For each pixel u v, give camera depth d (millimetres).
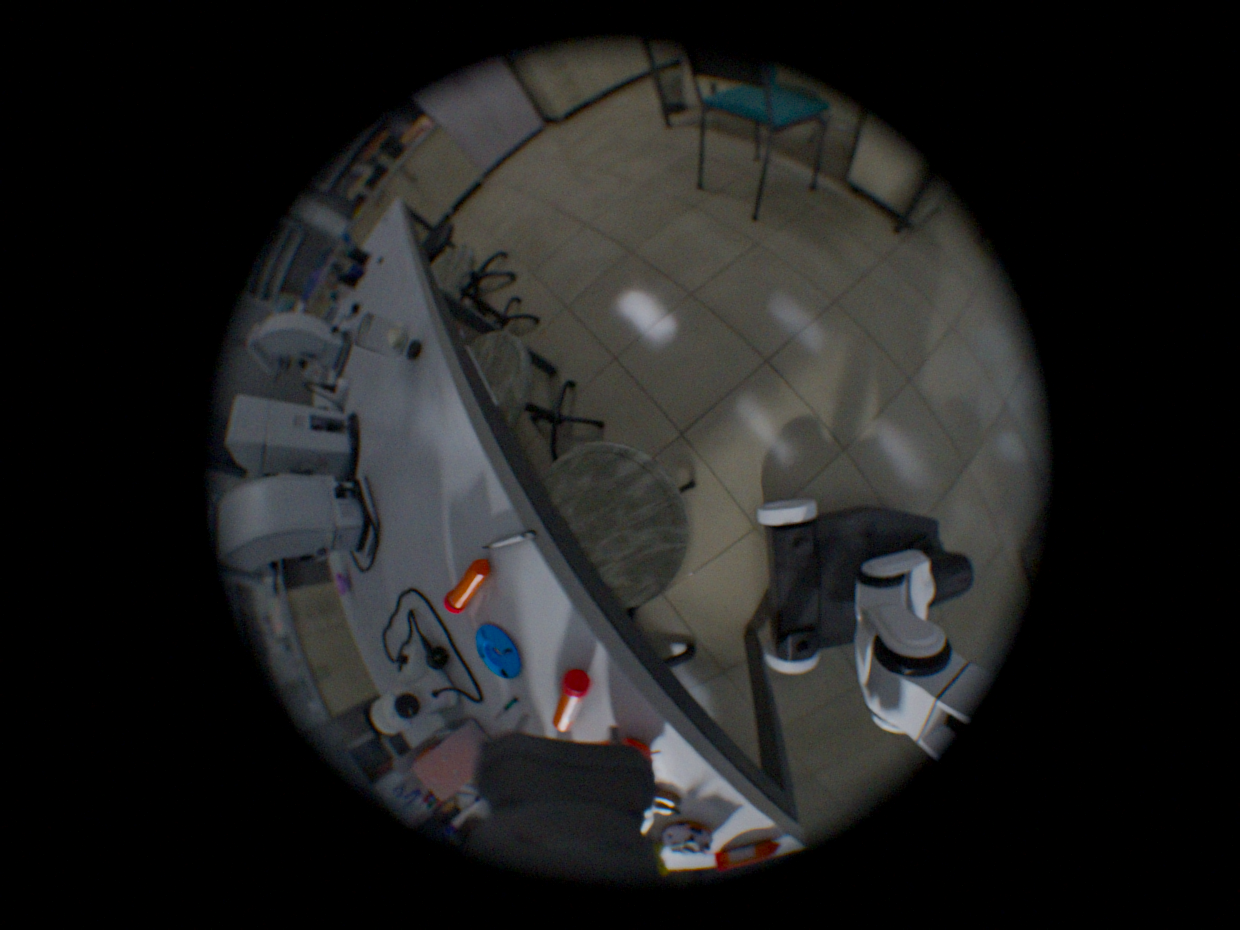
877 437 757
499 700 306
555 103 1279
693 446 985
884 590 454
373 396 486
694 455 982
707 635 912
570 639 272
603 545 528
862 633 440
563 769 95
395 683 432
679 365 1021
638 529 507
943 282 616
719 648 891
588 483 547
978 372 572
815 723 710
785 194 881
